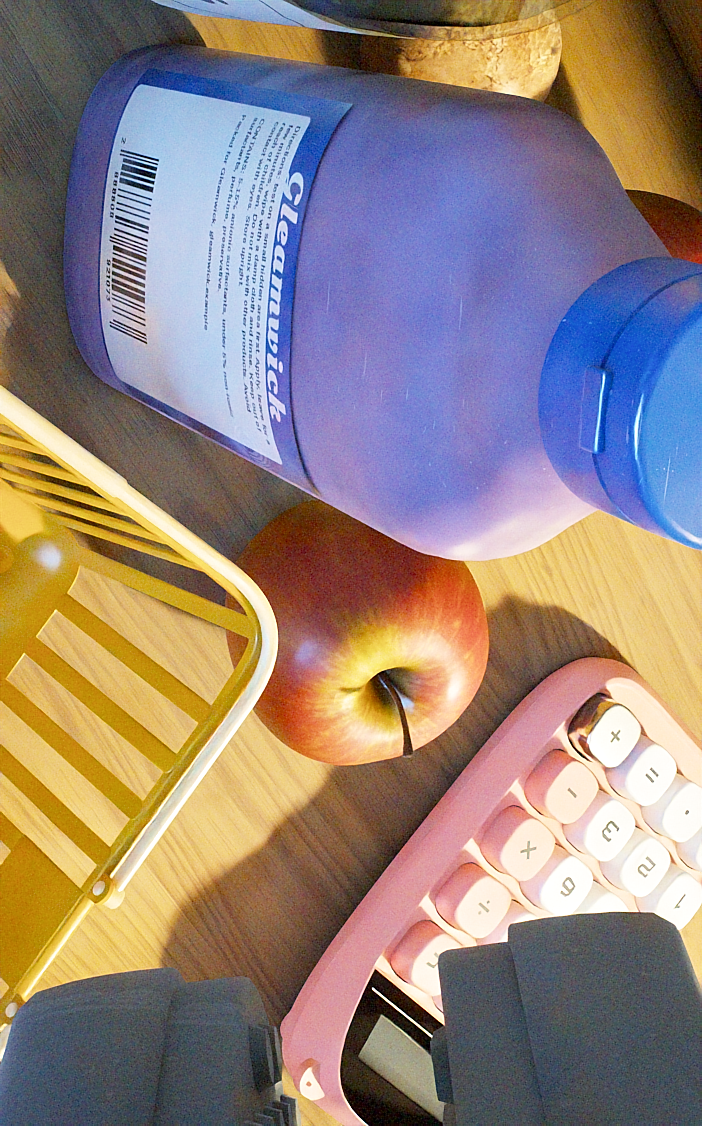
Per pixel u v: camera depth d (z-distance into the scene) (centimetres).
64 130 46.0
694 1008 8.5
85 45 45.7
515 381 31.6
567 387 30.1
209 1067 8.5
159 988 9.1
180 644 51.1
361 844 55.3
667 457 29.2
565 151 33.4
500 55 46.9
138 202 42.4
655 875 57.3
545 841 54.9
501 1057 8.2
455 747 56.0
